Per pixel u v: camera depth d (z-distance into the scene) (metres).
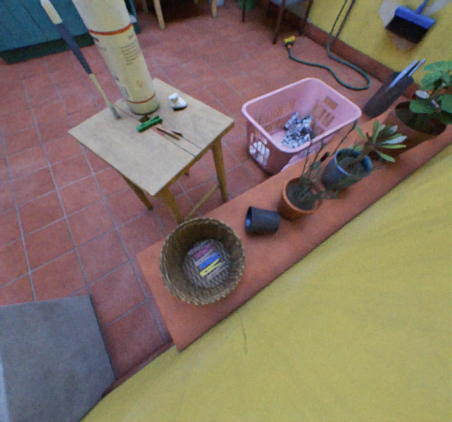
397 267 0.162
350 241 0.339
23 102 1.080
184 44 1.443
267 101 0.818
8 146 0.933
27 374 0.366
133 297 0.656
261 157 0.902
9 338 0.372
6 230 0.744
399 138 0.427
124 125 0.405
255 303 0.368
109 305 0.642
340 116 0.851
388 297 0.134
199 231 0.431
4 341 0.362
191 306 0.432
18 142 0.946
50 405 0.372
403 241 0.201
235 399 0.139
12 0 1.041
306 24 1.540
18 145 0.938
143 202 0.727
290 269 0.455
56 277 0.675
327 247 0.416
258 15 1.730
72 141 0.964
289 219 0.536
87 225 0.766
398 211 0.319
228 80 1.255
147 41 1.442
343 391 0.092
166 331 0.615
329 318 0.157
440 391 0.069
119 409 0.300
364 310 0.138
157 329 0.617
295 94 0.890
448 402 0.065
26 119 1.021
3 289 0.651
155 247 0.490
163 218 0.793
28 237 0.735
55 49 1.305
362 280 0.181
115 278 0.681
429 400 0.068
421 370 0.079
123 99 0.443
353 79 1.320
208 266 0.467
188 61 1.341
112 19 0.270
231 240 0.404
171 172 0.354
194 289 0.392
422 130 0.542
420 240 0.180
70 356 0.466
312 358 0.127
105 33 0.280
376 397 0.080
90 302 0.635
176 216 0.511
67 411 0.394
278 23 1.370
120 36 0.289
